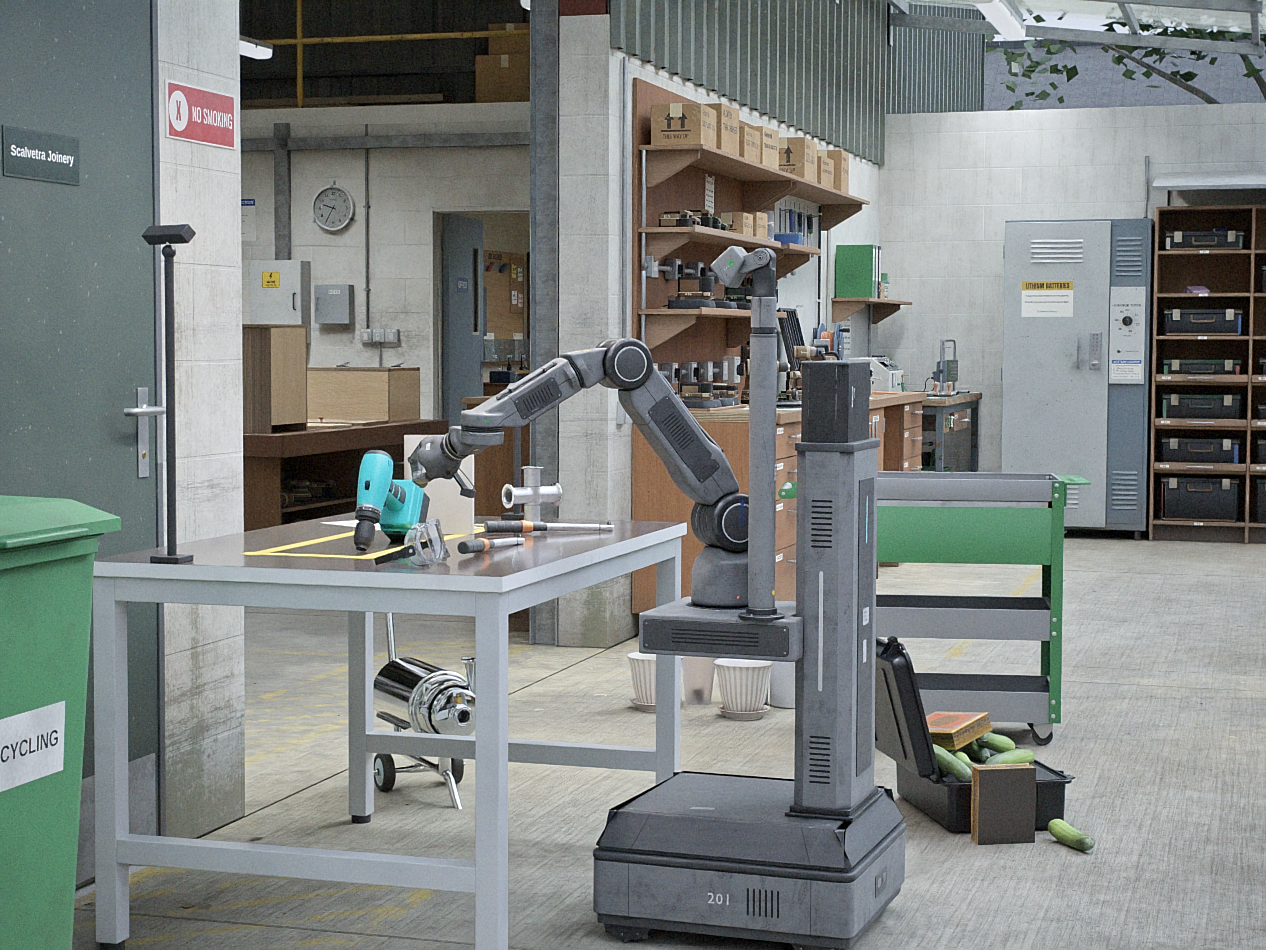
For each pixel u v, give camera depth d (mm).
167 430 4040
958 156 13317
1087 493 12710
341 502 11034
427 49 19199
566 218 8110
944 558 6216
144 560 4082
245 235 14497
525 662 7809
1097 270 12620
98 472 4599
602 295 8086
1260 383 12449
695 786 4428
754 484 4084
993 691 6231
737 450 8275
